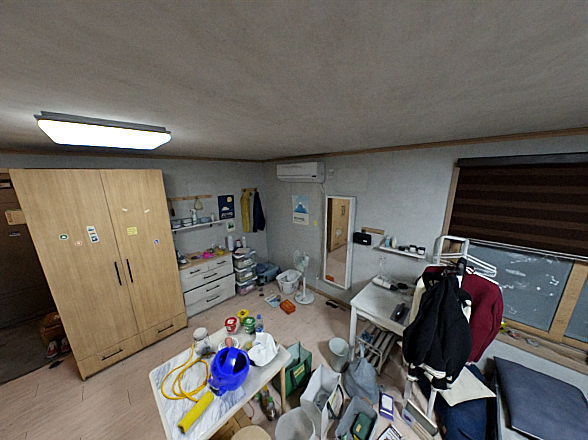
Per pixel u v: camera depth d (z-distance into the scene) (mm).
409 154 2032
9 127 1040
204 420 1037
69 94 650
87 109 797
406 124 1146
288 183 3375
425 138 1630
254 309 2953
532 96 737
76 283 1776
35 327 2667
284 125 1124
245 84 607
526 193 1484
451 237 1833
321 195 2926
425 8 334
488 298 1329
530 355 1666
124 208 1938
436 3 325
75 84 582
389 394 1783
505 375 1556
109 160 2226
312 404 1480
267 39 406
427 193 1983
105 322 1969
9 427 1578
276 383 1806
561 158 1333
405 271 2273
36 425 1591
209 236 3226
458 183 1755
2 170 2396
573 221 1355
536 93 709
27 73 514
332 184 2757
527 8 336
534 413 1282
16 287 2681
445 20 362
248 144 1793
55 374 2010
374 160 2293
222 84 604
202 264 2762
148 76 546
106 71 515
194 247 3077
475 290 1401
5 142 1452
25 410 1695
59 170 1601
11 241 2592
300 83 607
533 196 1463
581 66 526
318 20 358
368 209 2452
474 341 1418
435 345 1237
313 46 431
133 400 1767
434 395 1494
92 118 901
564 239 1411
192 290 2683
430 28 382
